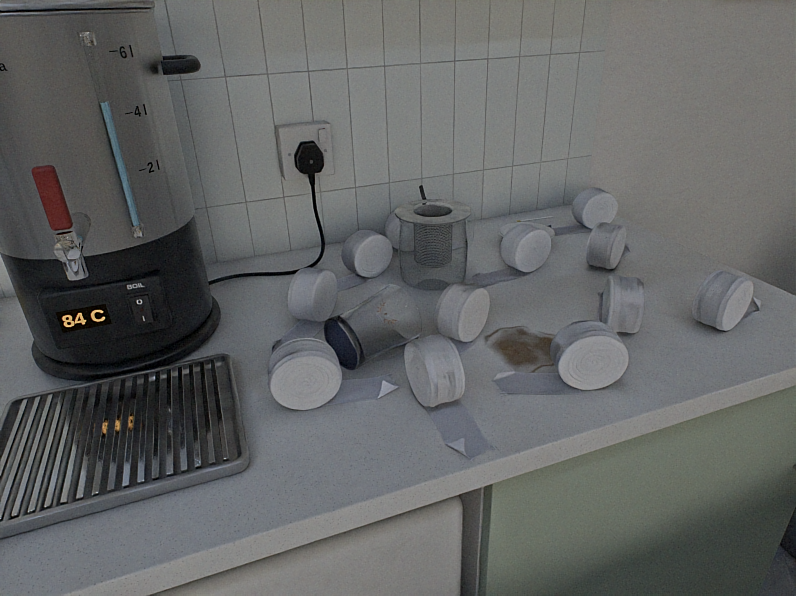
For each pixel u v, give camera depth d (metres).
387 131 0.981
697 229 1.372
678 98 1.181
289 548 0.485
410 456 0.540
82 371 0.655
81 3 0.510
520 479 0.589
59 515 0.476
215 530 0.470
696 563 0.823
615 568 0.744
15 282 0.630
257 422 0.592
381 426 0.580
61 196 0.492
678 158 1.253
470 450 0.544
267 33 0.849
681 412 0.606
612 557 0.728
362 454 0.544
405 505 0.514
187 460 0.539
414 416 0.592
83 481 0.504
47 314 0.603
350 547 0.548
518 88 1.033
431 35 0.936
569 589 0.725
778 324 0.733
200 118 0.867
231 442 0.560
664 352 0.684
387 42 0.916
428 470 0.523
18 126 0.527
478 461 0.531
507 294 0.833
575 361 0.602
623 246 0.908
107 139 0.564
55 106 0.529
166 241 0.649
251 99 0.881
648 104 1.161
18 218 0.571
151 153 0.607
